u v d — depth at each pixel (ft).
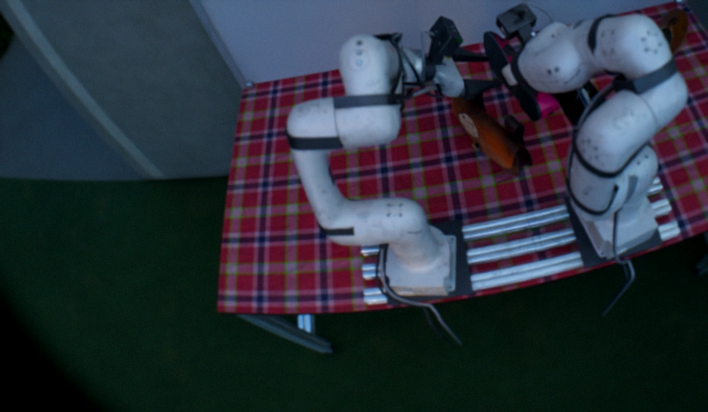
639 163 2.373
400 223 2.361
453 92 3.131
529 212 3.211
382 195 3.582
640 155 2.408
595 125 1.914
